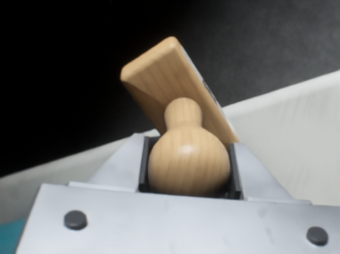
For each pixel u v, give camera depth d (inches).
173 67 7.93
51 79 53.76
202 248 4.38
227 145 8.74
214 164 6.35
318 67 45.24
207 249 4.38
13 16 55.62
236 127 17.32
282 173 16.84
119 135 51.11
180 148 6.30
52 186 4.76
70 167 19.33
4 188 20.37
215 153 6.42
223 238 4.54
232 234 4.61
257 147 17.10
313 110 16.55
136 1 50.72
